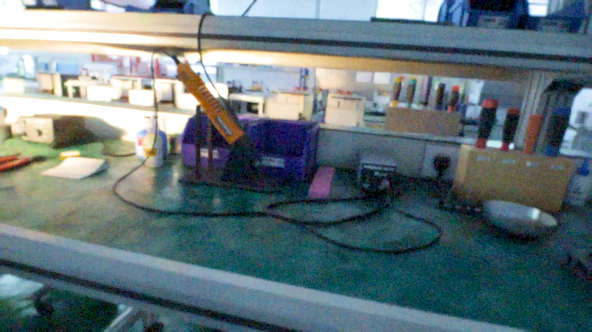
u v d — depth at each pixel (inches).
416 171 33.23
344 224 20.50
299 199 23.69
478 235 20.42
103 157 31.32
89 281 15.28
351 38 23.93
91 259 15.03
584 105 124.36
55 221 17.68
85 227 17.32
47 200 20.32
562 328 12.36
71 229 16.97
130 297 14.94
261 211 21.08
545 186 25.54
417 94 123.40
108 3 161.41
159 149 29.15
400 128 45.98
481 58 22.41
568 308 13.63
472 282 15.12
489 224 22.09
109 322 51.15
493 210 23.17
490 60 22.32
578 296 14.56
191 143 31.37
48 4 39.42
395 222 21.45
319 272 15.00
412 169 33.27
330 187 27.78
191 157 30.15
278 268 15.06
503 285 15.05
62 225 17.31
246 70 262.83
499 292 14.47
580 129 95.81
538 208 26.06
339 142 34.22
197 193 23.79
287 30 24.79
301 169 28.00
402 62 42.20
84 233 16.68
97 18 28.03
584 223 23.97
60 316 51.34
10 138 35.67
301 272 14.88
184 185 25.28
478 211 24.17
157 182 25.45
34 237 15.84
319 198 24.13
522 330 12.12
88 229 17.13
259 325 13.70
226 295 13.81
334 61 44.02
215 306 13.99
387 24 23.25
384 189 27.28
